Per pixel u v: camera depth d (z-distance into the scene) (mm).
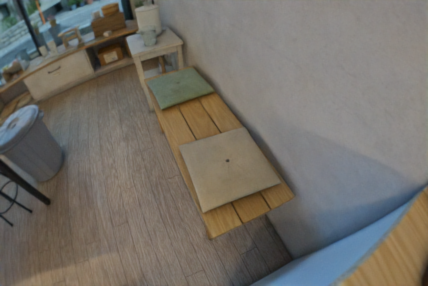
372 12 233
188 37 1196
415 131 259
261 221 1112
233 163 761
